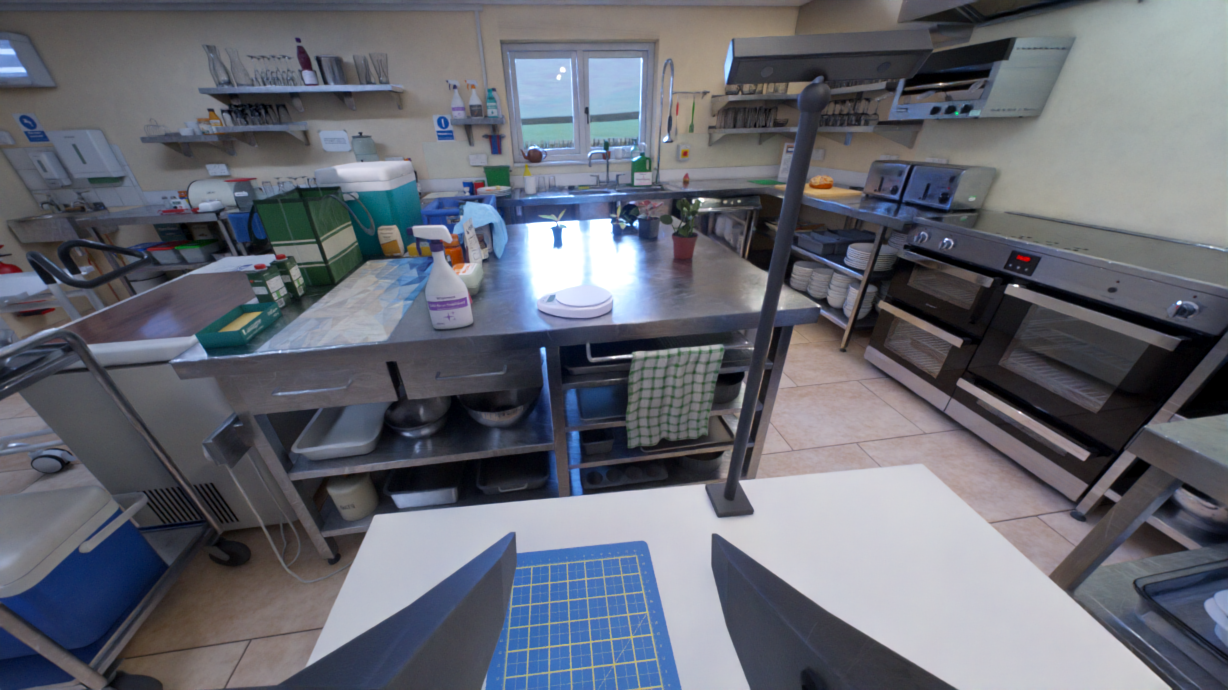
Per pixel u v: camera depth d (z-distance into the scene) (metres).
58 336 0.949
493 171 3.255
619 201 3.136
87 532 1.017
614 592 0.523
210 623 1.241
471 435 1.314
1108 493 1.390
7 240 2.935
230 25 2.795
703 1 3.013
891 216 2.122
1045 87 1.888
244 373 0.970
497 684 0.439
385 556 0.579
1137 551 1.367
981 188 2.143
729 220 3.281
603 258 1.572
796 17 3.241
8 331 0.932
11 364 0.935
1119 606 0.748
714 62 3.315
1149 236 1.590
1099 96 1.741
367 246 1.692
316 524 1.304
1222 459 0.585
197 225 3.236
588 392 1.409
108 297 3.540
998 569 0.539
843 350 2.605
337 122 3.155
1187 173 1.523
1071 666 0.442
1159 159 1.589
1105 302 1.367
